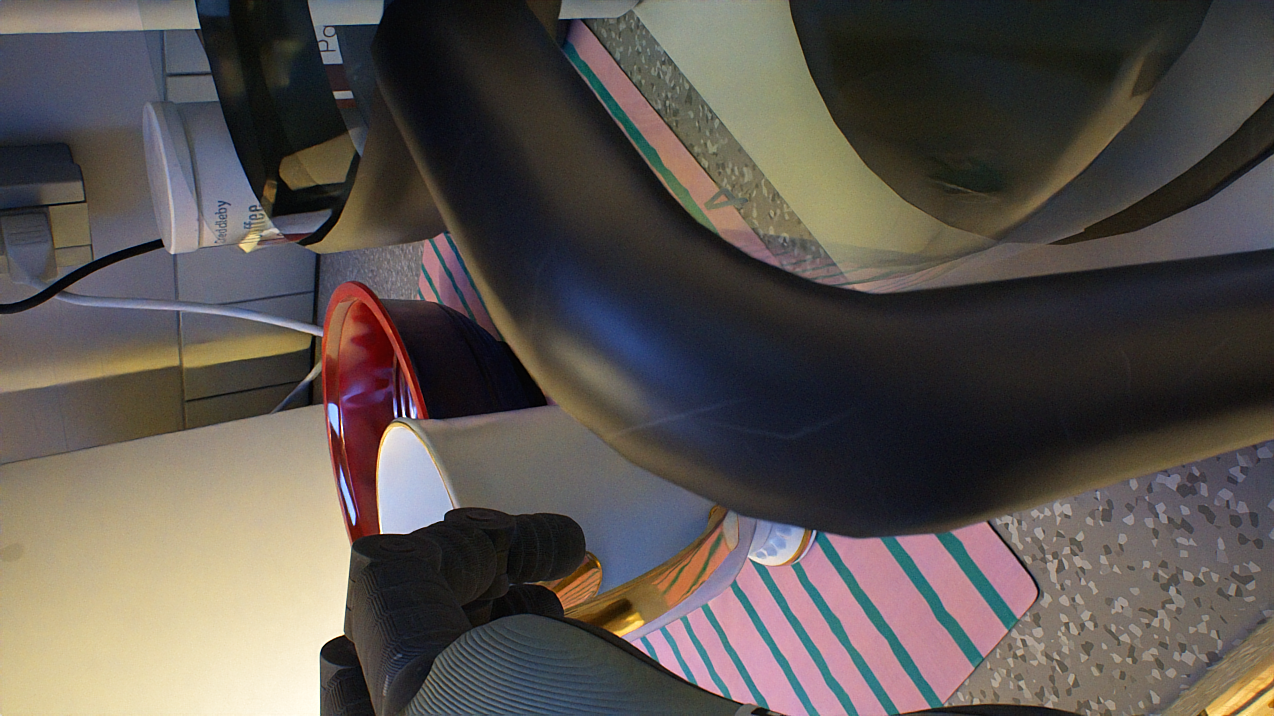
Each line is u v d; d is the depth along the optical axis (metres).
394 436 0.327
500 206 0.081
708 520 0.319
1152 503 0.243
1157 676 0.249
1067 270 0.202
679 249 0.076
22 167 0.689
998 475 0.077
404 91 0.094
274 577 0.731
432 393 0.466
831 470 0.074
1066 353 0.079
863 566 0.333
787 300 0.075
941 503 0.077
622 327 0.074
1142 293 0.087
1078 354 0.080
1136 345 0.083
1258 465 0.220
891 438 0.073
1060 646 0.272
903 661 0.324
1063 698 0.274
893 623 0.325
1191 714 0.278
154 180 0.648
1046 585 0.273
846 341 0.074
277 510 0.768
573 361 0.077
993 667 0.293
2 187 0.670
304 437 0.819
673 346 0.073
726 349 0.073
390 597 0.165
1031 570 0.276
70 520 0.726
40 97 0.691
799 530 0.348
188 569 0.720
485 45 0.090
